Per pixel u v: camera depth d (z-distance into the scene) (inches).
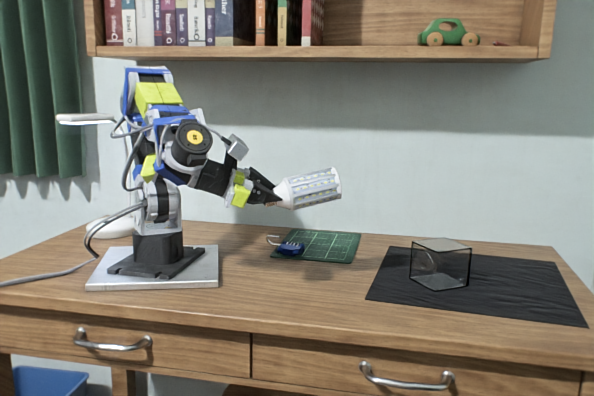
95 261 44.75
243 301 36.98
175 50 46.66
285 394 46.89
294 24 48.05
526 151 50.40
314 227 56.48
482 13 48.34
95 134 59.57
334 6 50.92
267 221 57.46
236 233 53.78
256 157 56.17
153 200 39.89
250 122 55.49
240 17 48.28
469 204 52.57
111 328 38.20
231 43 46.78
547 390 32.43
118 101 58.12
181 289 38.96
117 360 38.69
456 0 48.56
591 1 46.63
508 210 51.91
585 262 51.44
